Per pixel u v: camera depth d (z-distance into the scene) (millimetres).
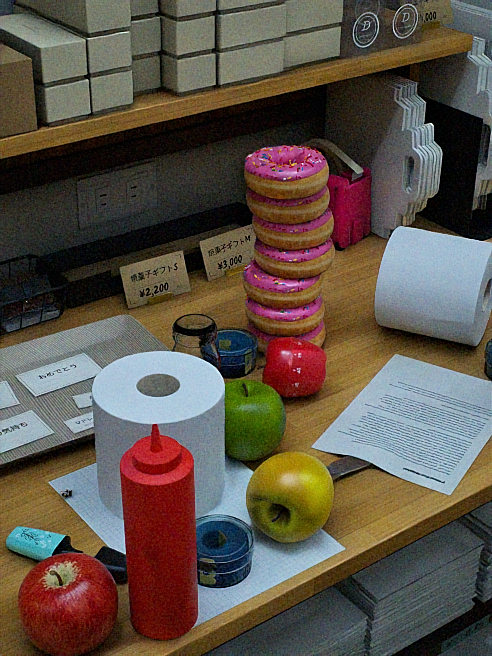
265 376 1170
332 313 1359
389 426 1154
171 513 831
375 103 1473
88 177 1435
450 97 1502
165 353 1054
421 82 1538
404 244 1264
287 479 959
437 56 1402
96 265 1435
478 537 1207
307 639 1100
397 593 1140
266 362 1205
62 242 1454
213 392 998
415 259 1251
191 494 841
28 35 1111
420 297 1246
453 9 1514
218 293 1400
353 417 1167
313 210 1178
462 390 1214
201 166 1540
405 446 1124
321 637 1102
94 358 1258
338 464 1085
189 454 844
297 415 1170
